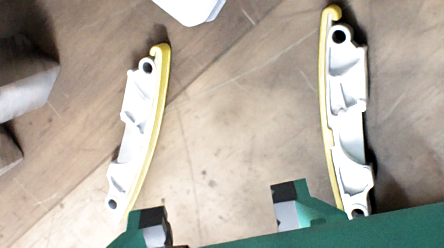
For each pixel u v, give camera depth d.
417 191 0.358
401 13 0.336
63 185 0.457
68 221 0.464
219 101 0.391
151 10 0.393
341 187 0.365
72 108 0.436
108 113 0.425
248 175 0.397
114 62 0.413
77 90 0.430
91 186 0.447
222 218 0.413
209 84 0.391
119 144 0.429
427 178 0.354
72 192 0.456
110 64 0.414
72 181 0.453
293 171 0.384
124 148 0.421
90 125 0.434
